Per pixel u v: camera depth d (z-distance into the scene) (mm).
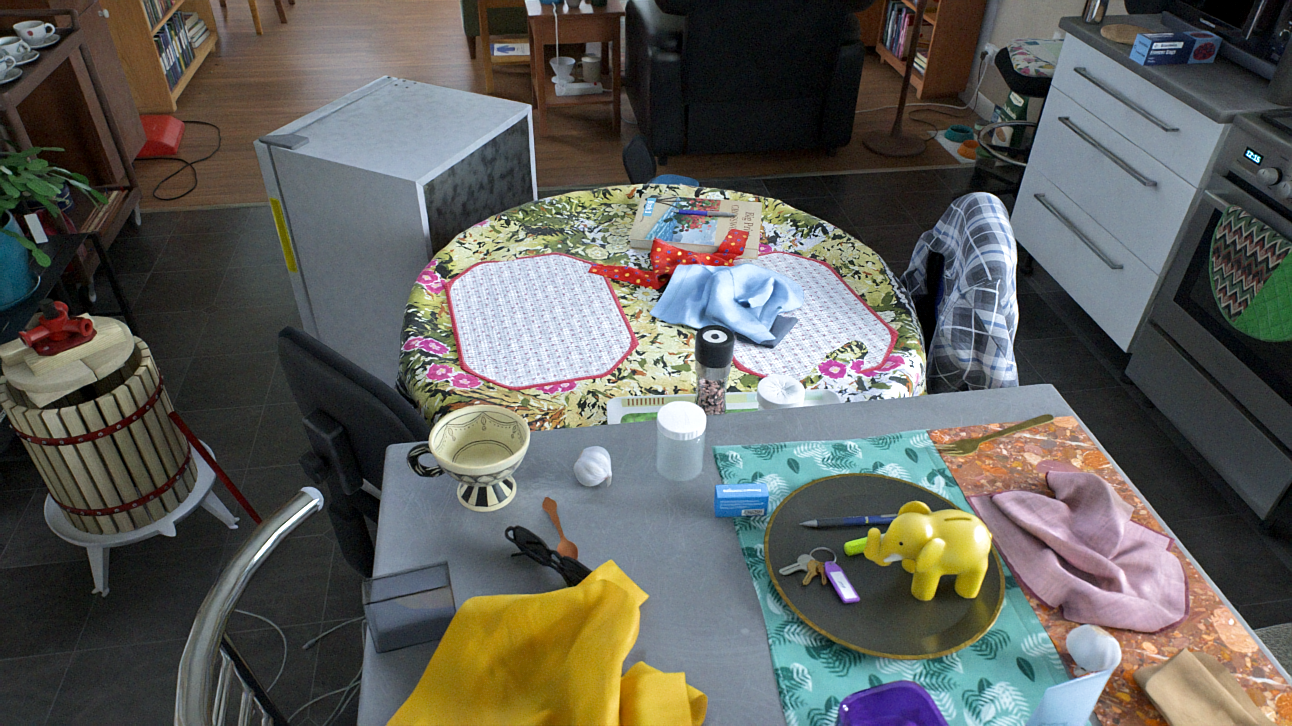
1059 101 2857
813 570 1004
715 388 1345
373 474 1463
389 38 5213
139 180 3724
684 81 3667
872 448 1179
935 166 3979
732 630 951
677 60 3619
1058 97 2860
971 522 944
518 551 1030
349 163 1950
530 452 1161
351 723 1150
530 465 1142
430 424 1470
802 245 1903
